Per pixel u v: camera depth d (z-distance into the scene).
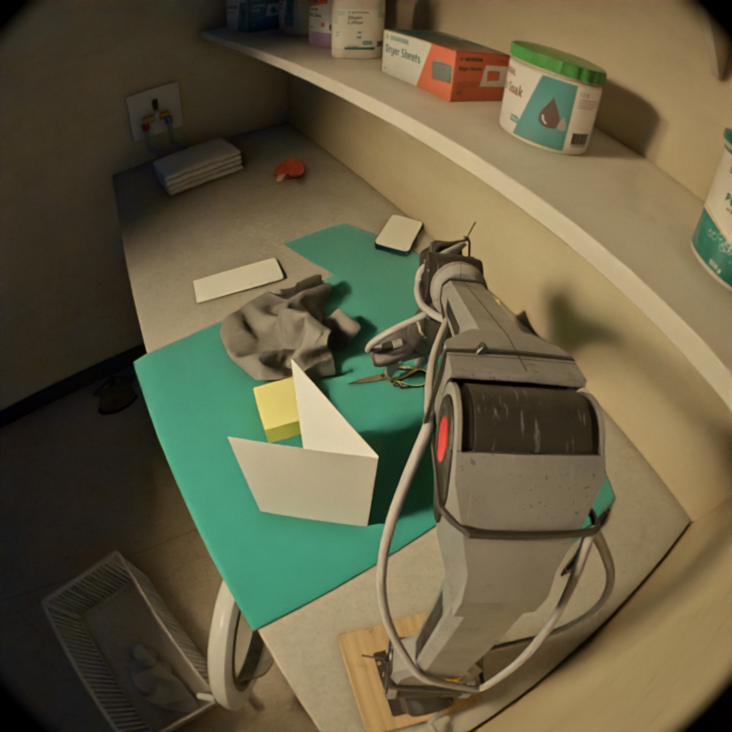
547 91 0.365
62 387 1.701
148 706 0.976
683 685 0.177
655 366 0.590
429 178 0.934
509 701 0.421
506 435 0.201
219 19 1.050
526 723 0.330
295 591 0.523
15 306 1.318
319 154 1.284
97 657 1.057
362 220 1.045
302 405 0.547
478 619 0.217
